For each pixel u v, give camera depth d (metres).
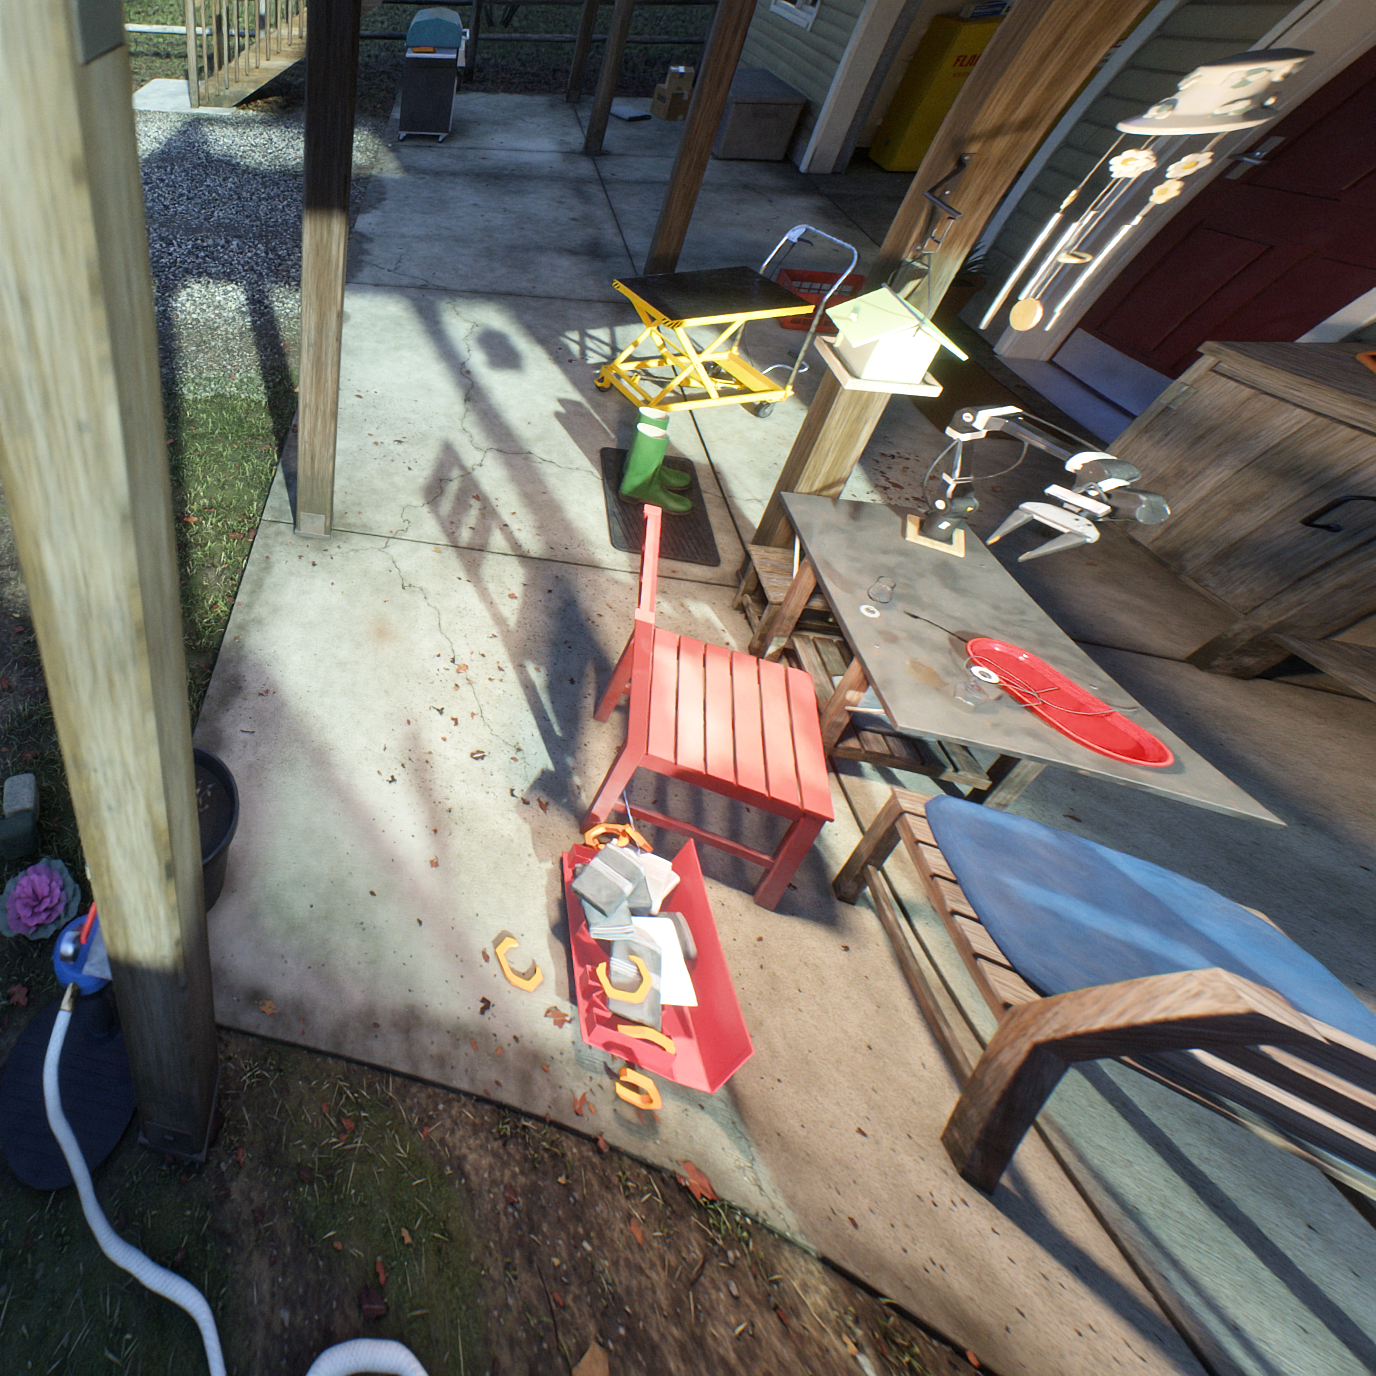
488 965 2.152
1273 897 2.480
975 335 4.878
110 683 1.018
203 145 8.254
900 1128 1.989
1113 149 4.315
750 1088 1.993
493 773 2.583
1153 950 1.851
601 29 13.189
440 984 2.116
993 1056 1.829
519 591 3.206
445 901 2.276
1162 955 1.848
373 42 12.364
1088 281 2.031
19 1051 2.012
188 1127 1.782
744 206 6.643
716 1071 1.928
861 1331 1.801
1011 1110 1.835
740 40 4.303
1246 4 4.072
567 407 4.267
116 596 0.928
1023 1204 1.957
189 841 1.345
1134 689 2.922
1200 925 1.901
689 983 2.005
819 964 2.187
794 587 2.703
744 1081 2.000
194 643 3.015
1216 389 3.024
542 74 10.673
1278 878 2.519
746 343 4.814
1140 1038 1.599
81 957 1.579
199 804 2.198
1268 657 2.937
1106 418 4.183
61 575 0.927
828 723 2.432
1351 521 2.761
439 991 2.104
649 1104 1.925
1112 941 1.848
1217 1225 2.014
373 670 2.896
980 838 1.965
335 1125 1.902
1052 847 1.970
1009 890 1.888
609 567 3.319
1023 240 4.687
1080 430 4.104
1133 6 2.062
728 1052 1.902
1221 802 2.009
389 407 4.270
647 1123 1.931
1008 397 4.321
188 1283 1.736
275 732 2.697
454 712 2.760
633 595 3.194
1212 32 4.118
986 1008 2.170
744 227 6.278
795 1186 1.899
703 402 4.048
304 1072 1.977
